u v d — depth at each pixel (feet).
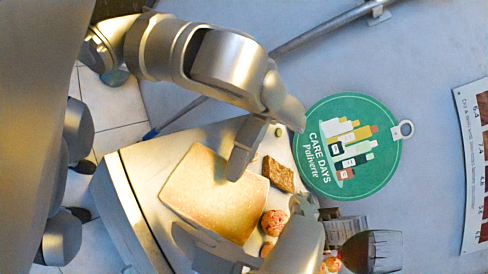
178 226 0.521
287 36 1.535
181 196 0.721
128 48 0.444
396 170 1.232
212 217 0.732
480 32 0.574
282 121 0.871
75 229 0.859
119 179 0.605
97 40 0.418
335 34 1.293
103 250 2.253
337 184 1.384
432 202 1.058
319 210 1.525
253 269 0.400
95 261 2.088
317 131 1.392
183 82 0.478
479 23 0.556
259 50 0.442
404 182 1.201
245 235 0.750
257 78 0.472
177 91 2.683
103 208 1.268
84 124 0.978
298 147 1.470
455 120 0.873
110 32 0.438
